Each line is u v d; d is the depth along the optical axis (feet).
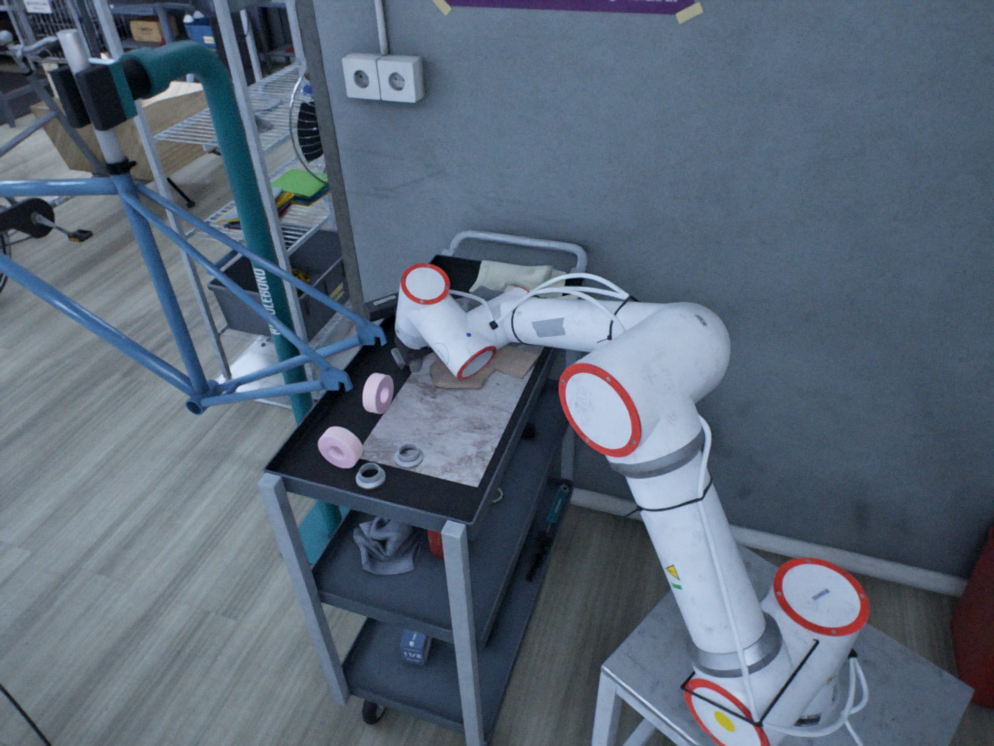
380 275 6.228
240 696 5.704
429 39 4.814
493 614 4.121
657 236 5.120
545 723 5.449
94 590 6.547
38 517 7.267
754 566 3.945
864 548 6.241
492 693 4.983
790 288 5.016
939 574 6.095
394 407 4.146
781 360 5.389
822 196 4.566
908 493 5.731
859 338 5.068
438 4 4.649
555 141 4.948
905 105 4.105
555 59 4.613
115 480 7.639
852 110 4.212
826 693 3.181
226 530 7.045
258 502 7.319
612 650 5.899
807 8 3.981
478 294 4.935
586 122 4.794
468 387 4.222
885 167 4.338
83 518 7.235
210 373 9.062
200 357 9.341
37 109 11.482
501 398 4.175
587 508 7.100
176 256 11.546
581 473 6.883
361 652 5.263
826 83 4.173
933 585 6.177
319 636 4.433
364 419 4.076
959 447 5.324
